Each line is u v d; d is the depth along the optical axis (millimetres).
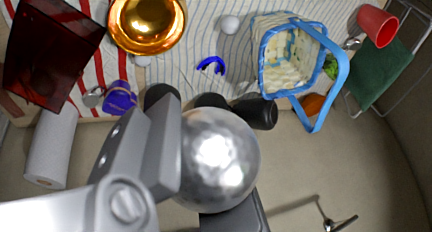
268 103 496
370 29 329
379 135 745
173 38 297
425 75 545
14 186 316
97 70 373
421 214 471
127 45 278
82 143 473
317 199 498
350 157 621
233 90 544
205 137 55
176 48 386
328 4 340
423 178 554
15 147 386
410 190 557
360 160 621
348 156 623
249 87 548
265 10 346
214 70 465
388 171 610
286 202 482
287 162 565
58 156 336
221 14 340
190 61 425
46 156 305
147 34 301
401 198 526
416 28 532
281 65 451
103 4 258
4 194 285
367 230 435
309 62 387
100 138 498
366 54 546
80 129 498
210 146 54
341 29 408
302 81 417
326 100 256
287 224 441
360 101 600
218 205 55
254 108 507
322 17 372
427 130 557
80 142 473
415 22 526
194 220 417
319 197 503
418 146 614
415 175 613
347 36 431
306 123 373
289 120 677
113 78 407
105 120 527
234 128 59
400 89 728
